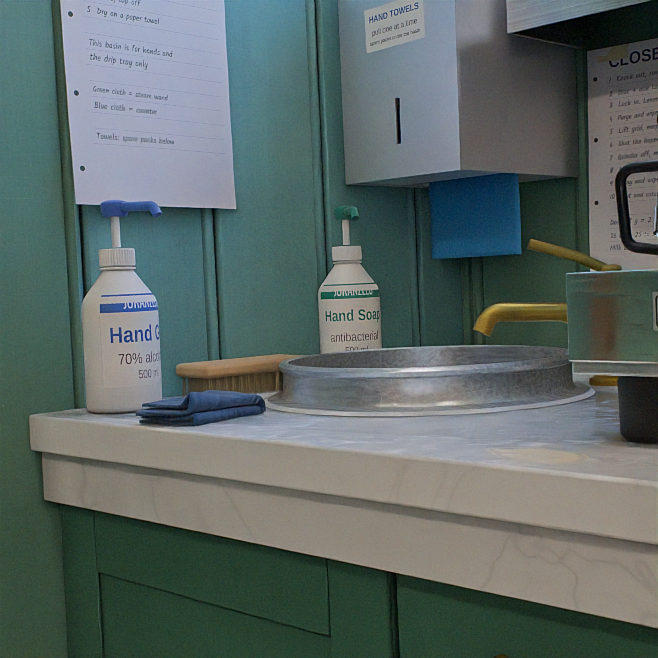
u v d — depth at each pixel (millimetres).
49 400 1066
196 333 1194
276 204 1279
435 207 1417
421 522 722
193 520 895
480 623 716
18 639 1043
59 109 1080
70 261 1086
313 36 1323
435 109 1233
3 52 1032
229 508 862
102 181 1095
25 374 1048
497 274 1486
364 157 1313
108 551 1011
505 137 1273
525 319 1075
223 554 893
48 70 1066
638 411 716
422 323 1474
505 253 1344
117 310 1015
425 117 1243
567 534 643
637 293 688
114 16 1115
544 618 680
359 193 1380
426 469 700
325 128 1338
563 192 1406
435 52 1228
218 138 1209
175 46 1169
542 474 638
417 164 1256
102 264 1037
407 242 1446
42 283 1061
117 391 1019
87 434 977
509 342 1480
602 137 1346
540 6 1222
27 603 1050
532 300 1450
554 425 819
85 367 1038
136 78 1131
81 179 1079
